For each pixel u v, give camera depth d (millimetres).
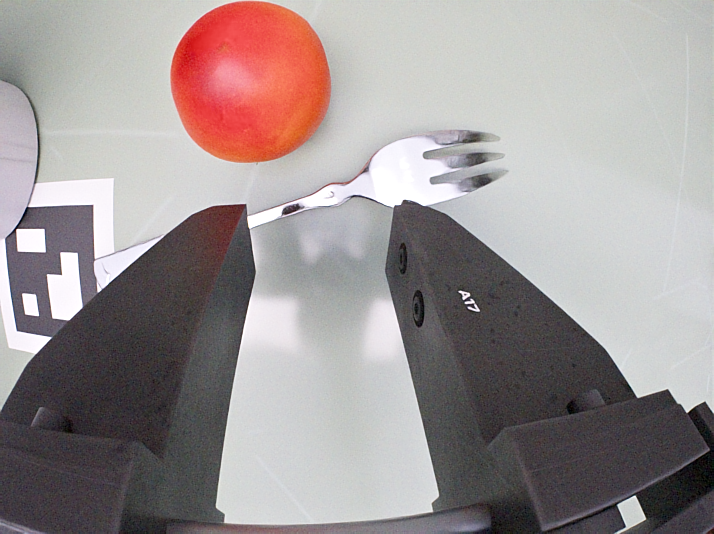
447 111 128
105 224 124
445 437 54
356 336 144
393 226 95
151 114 117
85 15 102
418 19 119
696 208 148
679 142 139
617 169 139
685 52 127
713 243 155
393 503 167
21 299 126
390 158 110
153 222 127
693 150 140
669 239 150
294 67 80
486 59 124
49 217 120
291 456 155
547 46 124
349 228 135
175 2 107
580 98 130
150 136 119
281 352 143
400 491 166
